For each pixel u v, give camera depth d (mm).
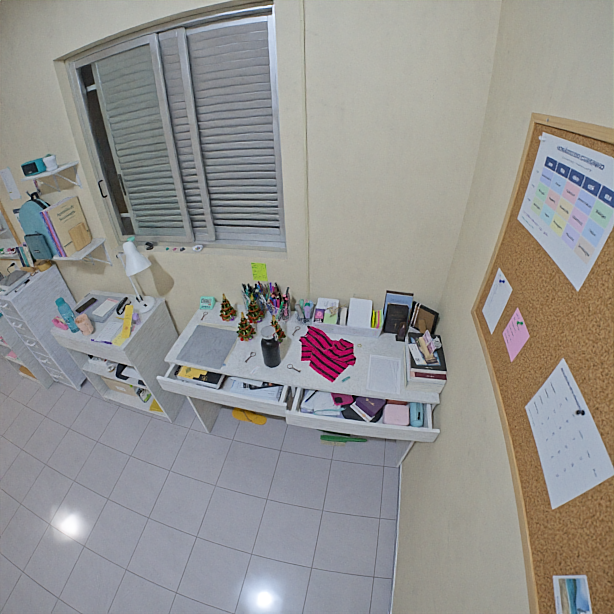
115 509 1341
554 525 320
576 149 364
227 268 1437
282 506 1430
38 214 1267
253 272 1421
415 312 1313
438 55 702
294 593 1079
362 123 905
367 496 1458
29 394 1913
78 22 737
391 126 890
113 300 1589
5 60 831
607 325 307
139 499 1407
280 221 1341
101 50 865
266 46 865
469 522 617
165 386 1246
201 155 1179
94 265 1625
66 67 909
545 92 443
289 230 1240
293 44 766
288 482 1539
